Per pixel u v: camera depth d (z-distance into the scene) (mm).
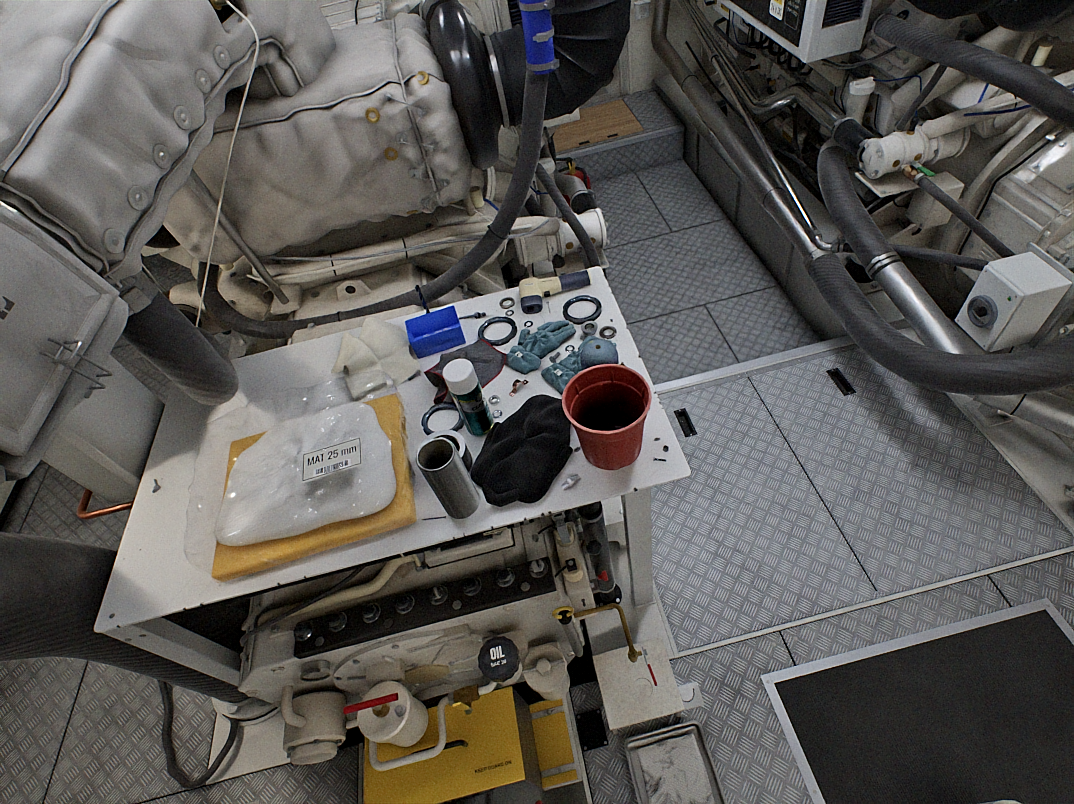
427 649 1254
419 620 1184
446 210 1771
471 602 1192
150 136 904
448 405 1266
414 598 1216
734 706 1516
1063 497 1736
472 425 1175
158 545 1156
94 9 833
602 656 1532
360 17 2269
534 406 1195
